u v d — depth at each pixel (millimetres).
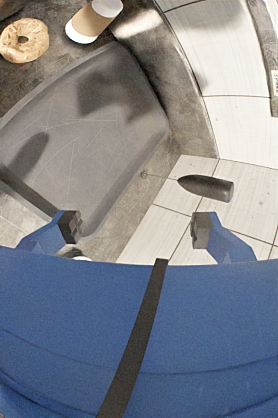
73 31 163
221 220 359
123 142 342
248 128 304
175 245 386
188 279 52
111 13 131
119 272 57
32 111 198
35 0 95
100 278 55
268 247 273
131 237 461
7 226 219
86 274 56
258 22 96
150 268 58
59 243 101
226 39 163
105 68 256
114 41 243
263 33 109
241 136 335
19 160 209
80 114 258
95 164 310
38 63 174
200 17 146
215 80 253
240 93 245
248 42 145
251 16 97
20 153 207
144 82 314
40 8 114
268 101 218
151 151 387
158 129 402
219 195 275
